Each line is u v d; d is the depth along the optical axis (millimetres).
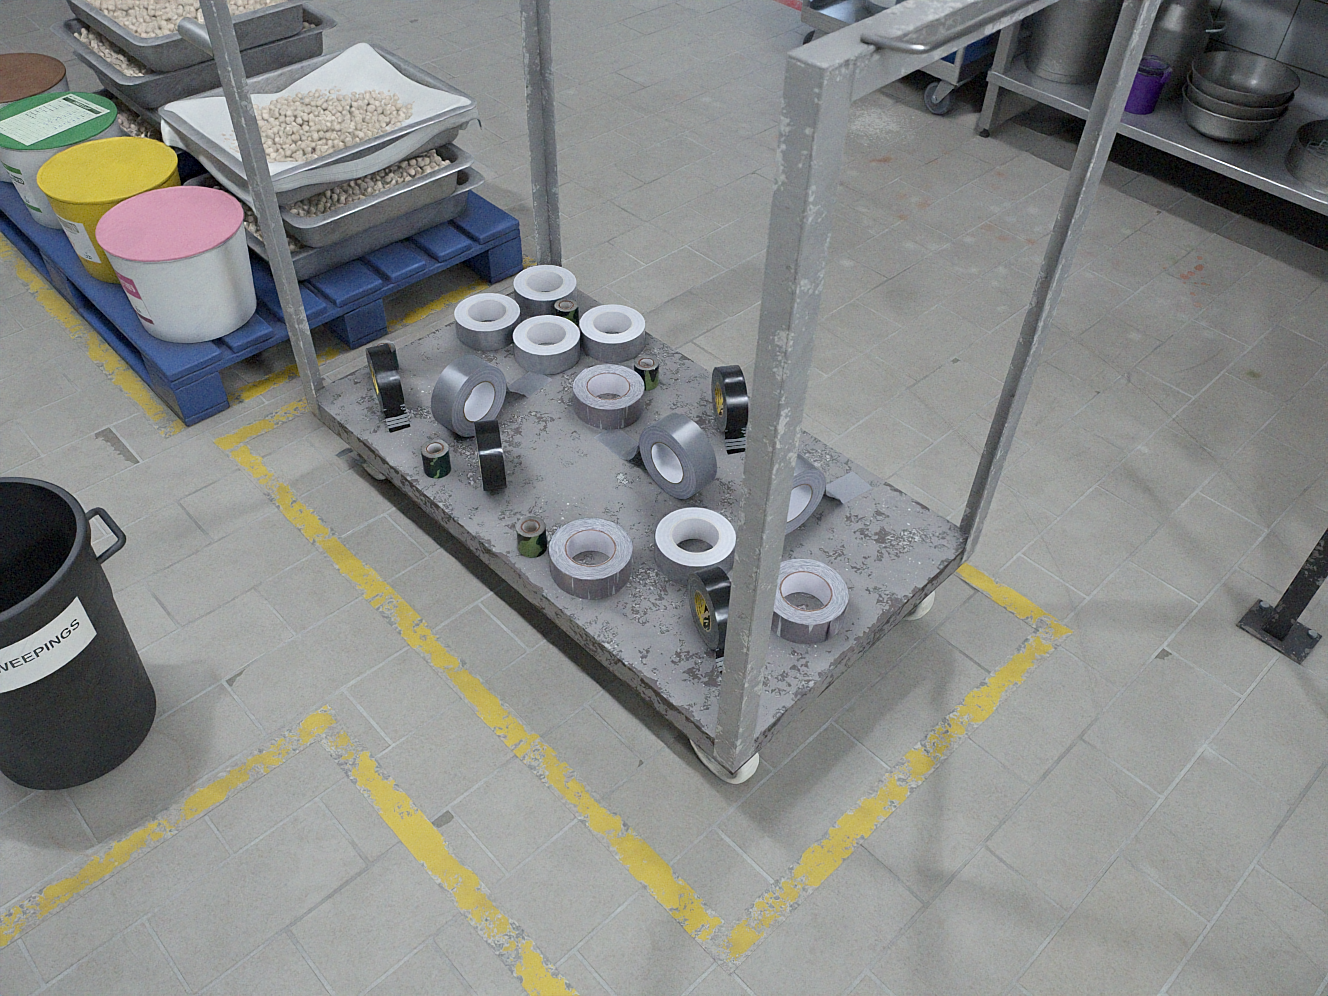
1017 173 3168
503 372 2139
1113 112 1298
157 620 1937
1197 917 1599
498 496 1896
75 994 1483
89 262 2384
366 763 1744
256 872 1612
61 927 1547
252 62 2691
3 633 1431
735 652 1385
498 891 1600
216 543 2071
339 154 2290
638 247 2838
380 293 2466
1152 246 2905
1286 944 1574
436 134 2465
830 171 918
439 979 1509
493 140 3230
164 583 1998
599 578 1706
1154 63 2956
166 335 2255
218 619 1942
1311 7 2946
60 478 2183
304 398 2376
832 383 2460
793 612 1667
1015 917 1592
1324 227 2996
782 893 1608
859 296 2708
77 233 2320
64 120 2486
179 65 2536
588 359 2175
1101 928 1584
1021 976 1533
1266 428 2387
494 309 2239
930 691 1871
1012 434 1681
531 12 1989
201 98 2459
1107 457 2307
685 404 2084
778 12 3974
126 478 2188
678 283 2726
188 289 2170
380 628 1937
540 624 1953
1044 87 3118
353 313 2442
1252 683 1901
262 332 2304
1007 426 1641
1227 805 1731
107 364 2441
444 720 1805
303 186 2297
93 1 2697
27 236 2572
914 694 1866
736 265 2793
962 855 1659
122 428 2293
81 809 1676
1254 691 1888
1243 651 1949
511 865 1629
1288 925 1594
